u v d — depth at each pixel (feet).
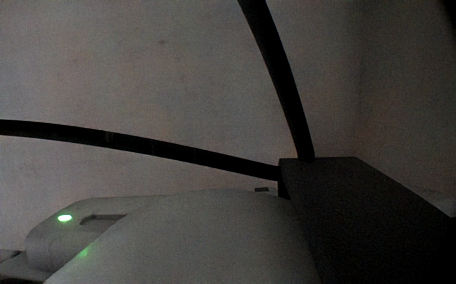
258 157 1.129
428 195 0.285
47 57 0.978
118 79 1.013
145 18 0.947
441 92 0.646
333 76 1.027
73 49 0.973
